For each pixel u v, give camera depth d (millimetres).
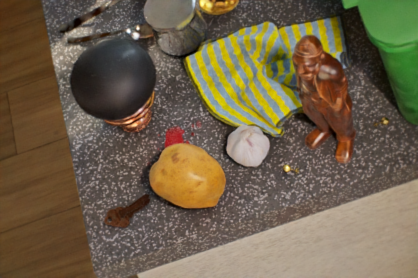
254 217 1306
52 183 2534
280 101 1334
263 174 1332
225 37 1453
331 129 1323
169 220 1333
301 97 1264
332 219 1352
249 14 1466
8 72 2744
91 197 1379
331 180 1304
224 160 1357
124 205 1361
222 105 1397
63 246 2437
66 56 1511
